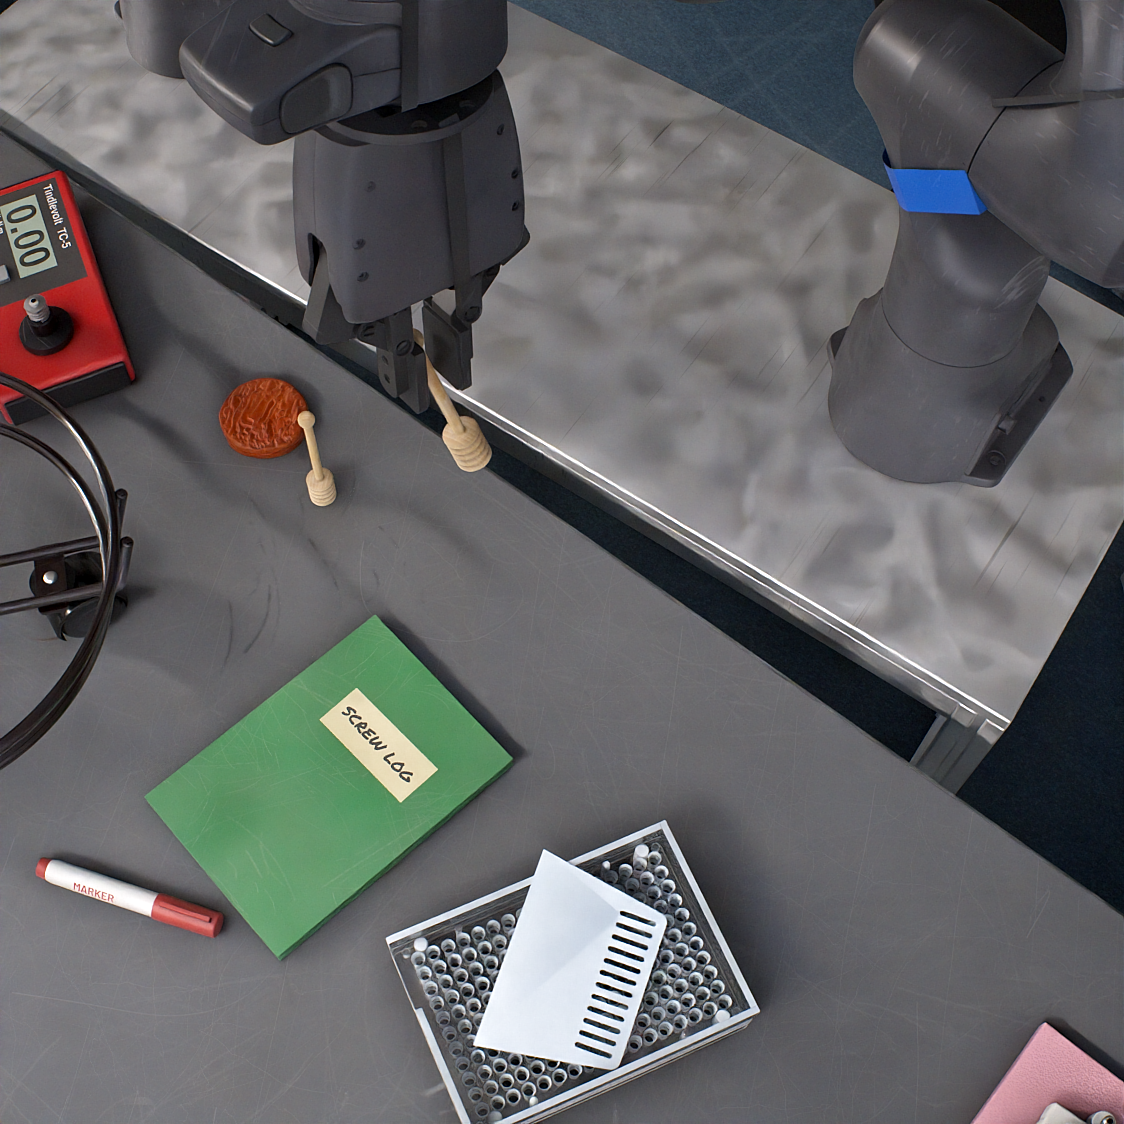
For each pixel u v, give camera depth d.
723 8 2.612
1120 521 1.194
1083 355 1.270
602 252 1.310
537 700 1.082
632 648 1.102
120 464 1.168
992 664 1.134
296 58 0.551
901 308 1.078
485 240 0.682
